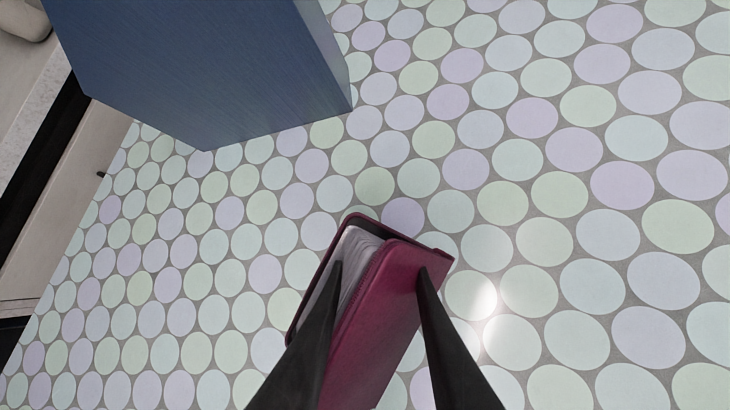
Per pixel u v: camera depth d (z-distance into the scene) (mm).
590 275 266
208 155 443
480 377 78
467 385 76
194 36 245
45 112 484
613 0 318
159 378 376
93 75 274
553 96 313
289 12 233
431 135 344
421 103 358
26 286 533
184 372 367
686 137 269
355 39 412
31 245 521
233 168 422
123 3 212
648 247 258
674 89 281
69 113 531
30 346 460
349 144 374
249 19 235
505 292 283
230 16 231
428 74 364
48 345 448
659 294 249
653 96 285
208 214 416
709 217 251
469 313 288
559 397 252
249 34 249
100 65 264
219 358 357
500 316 279
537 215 291
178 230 425
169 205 443
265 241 377
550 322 267
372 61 394
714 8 287
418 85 365
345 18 427
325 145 385
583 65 312
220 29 241
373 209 344
